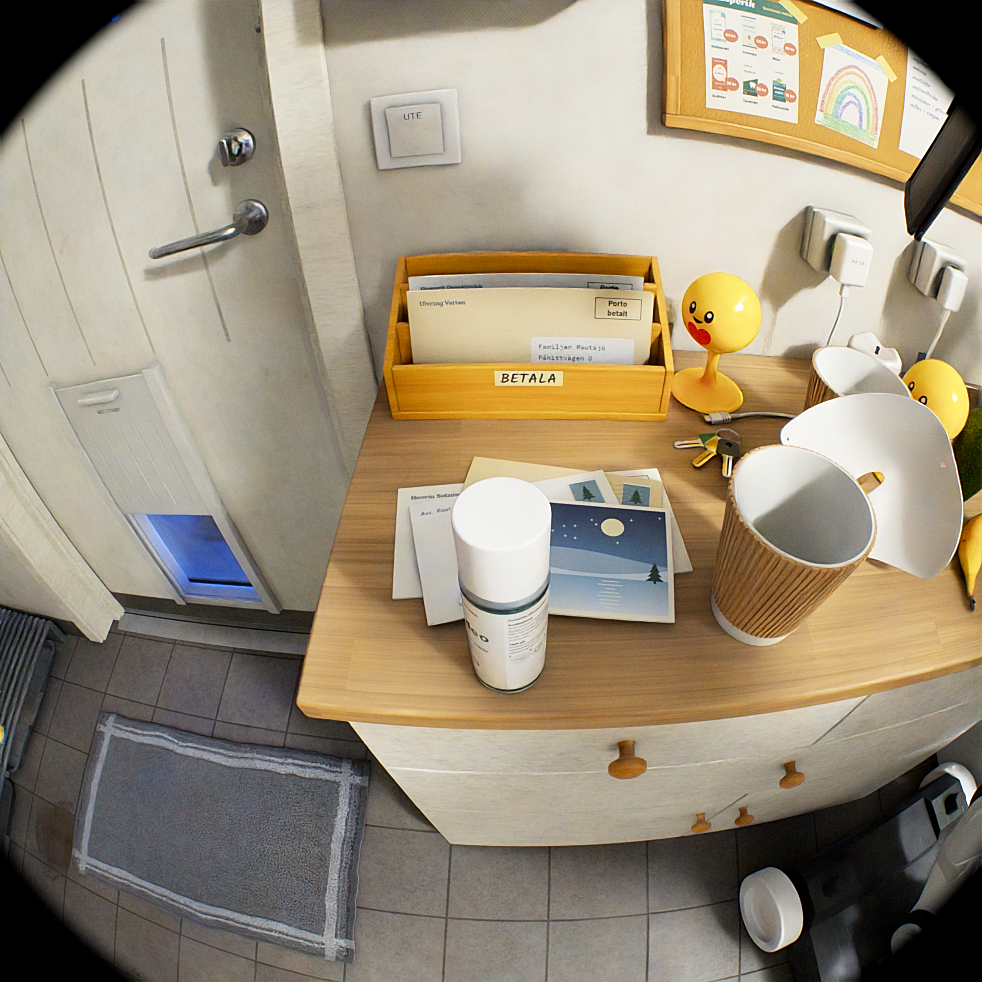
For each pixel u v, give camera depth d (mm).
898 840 688
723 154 441
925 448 331
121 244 612
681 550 416
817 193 451
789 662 343
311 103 407
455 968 778
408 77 403
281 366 785
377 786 1077
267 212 603
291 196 481
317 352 737
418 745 444
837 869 673
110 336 728
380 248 542
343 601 400
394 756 475
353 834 985
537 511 253
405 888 911
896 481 364
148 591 1290
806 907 654
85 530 1114
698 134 429
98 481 947
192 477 929
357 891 896
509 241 535
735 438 505
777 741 454
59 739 1073
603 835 821
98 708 1161
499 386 507
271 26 336
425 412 533
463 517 253
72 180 517
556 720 336
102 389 785
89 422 839
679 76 373
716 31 332
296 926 821
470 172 480
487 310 490
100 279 650
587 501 449
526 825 729
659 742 430
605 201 495
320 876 912
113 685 1217
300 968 752
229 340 748
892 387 401
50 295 655
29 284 631
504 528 247
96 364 767
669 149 446
